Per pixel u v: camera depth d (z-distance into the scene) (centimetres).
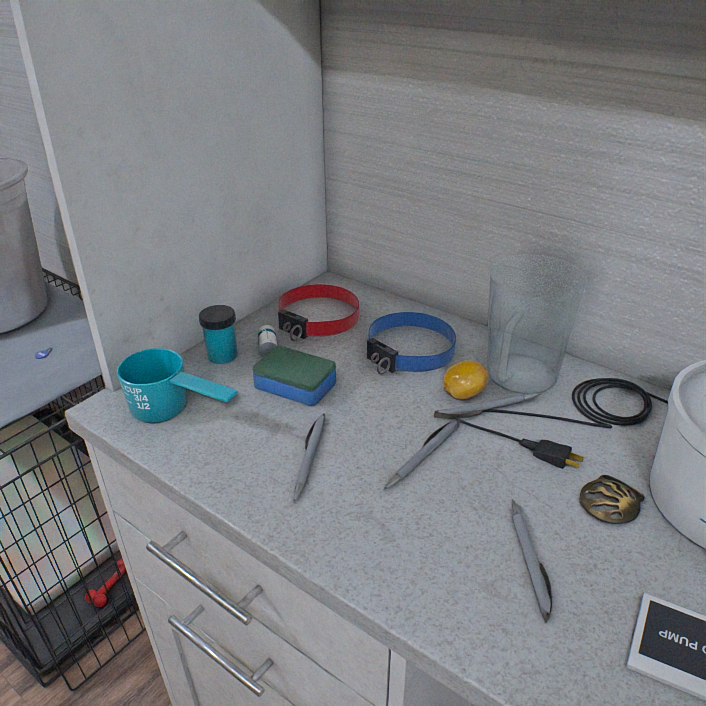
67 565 163.7
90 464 195.4
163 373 84.1
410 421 79.7
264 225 97.7
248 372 88.7
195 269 89.5
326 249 112.3
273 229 99.7
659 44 67.8
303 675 76.1
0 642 150.6
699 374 68.2
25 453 199.4
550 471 72.2
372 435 77.6
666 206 75.0
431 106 88.1
